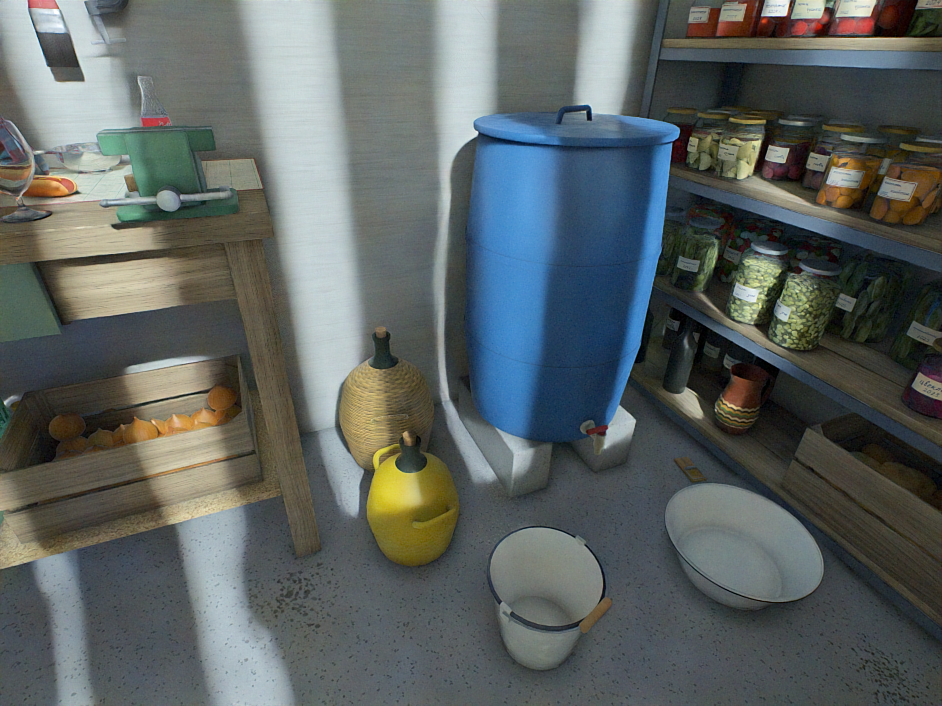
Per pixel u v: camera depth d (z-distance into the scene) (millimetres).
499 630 1074
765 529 1309
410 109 1327
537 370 1257
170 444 1058
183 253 852
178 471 1100
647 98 1531
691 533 1355
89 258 805
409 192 1431
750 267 1329
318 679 1033
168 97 1125
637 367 1878
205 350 1426
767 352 1319
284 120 1231
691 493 1342
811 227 1156
